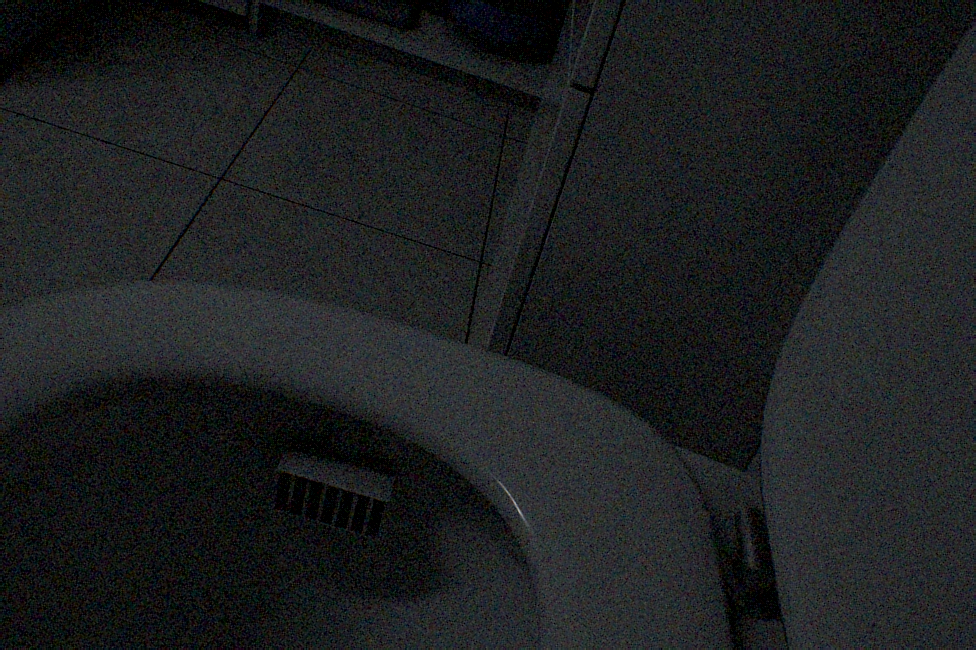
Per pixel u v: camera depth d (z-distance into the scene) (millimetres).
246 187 1425
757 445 679
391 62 1880
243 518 572
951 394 363
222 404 517
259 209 1389
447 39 1884
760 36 507
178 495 551
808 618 417
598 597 439
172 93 1574
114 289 504
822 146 540
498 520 530
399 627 591
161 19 1774
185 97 1577
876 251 456
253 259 1293
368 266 1361
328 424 533
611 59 524
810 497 447
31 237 1192
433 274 1394
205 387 508
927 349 388
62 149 1358
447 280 1393
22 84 1459
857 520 402
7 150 1317
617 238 591
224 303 521
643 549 472
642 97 534
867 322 444
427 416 502
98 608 538
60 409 447
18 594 485
